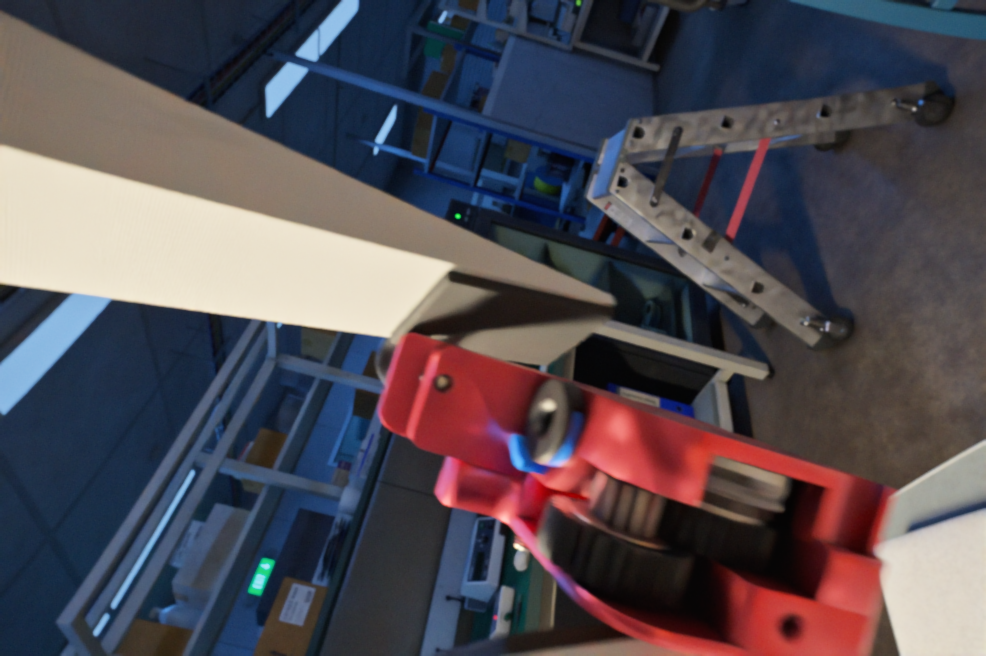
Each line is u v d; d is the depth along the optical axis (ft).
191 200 0.223
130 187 0.214
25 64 0.213
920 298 5.220
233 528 7.431
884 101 5.705
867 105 5.709
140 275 0.254
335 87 22.280
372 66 26.753
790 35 9.395
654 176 14.568
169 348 14.957
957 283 4.918
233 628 20.887
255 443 8.190
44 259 0.239
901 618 1.204
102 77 0.226
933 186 5.488
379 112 30.525
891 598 1.232
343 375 8.393
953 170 5.340
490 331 0.327
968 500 1.215
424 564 7.186
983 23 3.851
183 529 6.690
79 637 5.197
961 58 5.750
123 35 10.349
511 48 16.857
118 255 0.242
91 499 13.509
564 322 0.332
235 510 7.581
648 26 17.053
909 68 6.364
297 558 7.285
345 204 0.261
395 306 0.303
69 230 0.227
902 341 5.267
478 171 16.300
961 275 4.908
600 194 6.468
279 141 18.261
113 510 14.644
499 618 4.915
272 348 8.181
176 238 0.239
